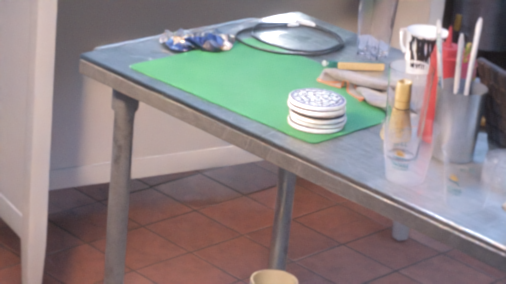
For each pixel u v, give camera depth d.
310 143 2.541
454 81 2.542
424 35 2.957
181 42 2.955
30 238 3.706
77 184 4.081
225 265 4.125
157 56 2.905
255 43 3.032
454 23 5.001
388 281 4.123
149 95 2.750
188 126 4.210
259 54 2.966
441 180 2.437
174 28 4.070
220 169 4.770
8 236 4.173
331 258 4.228
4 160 3.803
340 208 4.565
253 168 4.803
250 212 4.476
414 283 4.126
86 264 4.054
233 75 2.831
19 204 3.747
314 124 2.573
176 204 4.486
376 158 2.503
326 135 2.575
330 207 4.566
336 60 2.931
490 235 2.249
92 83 3.999
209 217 4.420
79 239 4.200
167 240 4.246
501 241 2.232
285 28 3.159
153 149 4.176
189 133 4.220
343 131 2.601
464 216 2.307
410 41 2.904
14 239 4.158
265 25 3.146
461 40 2.417
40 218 3.700
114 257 3.001
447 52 2.532
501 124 2.513
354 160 2.485
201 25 4.112
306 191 4.666
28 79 3.590
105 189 4.539
